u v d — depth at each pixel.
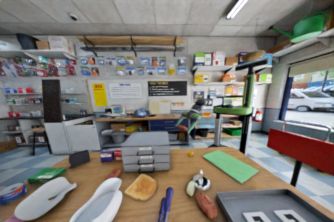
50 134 1.612
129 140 0.530
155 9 1.432
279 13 1.542
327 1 1.365
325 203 0.822
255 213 0.300
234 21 1.682
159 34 1.972
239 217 0.295
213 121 2.446
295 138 0.419
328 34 1.378
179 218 0.298
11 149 1.902
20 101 2.018
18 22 1.612
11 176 1.200
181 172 0.488
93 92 2.177
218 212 0.312
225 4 1.378
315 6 1.436
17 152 1.789
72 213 0.317
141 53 2.050
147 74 1.981
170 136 2.010
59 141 1.643
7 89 1.946
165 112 2.219
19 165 1.411
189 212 0.313
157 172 0.492
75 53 1.996
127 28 1.794
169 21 1.653
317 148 0.360
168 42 1.926
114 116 1.957
